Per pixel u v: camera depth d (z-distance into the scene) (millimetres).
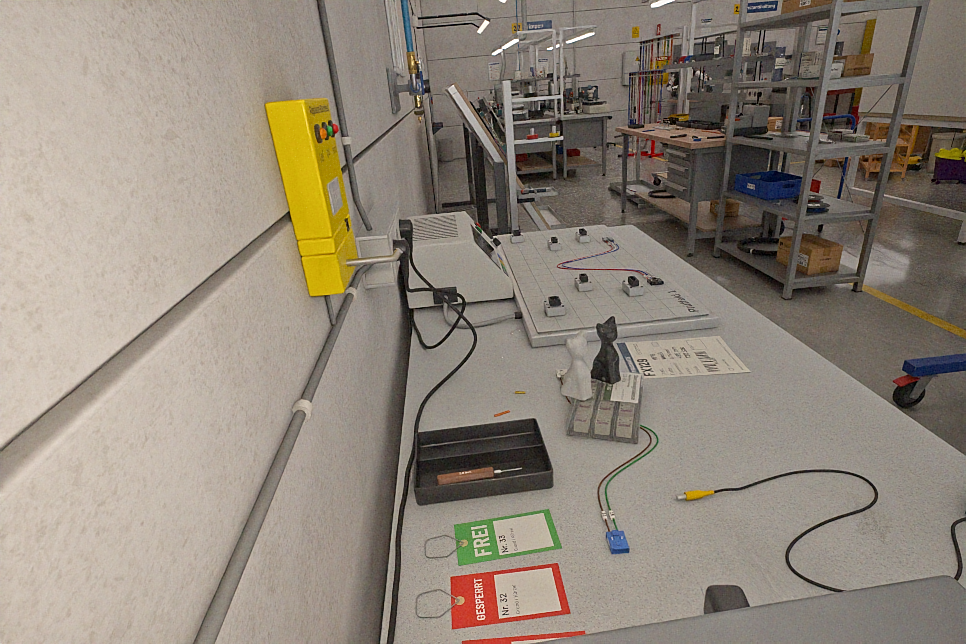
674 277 1410
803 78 3151
